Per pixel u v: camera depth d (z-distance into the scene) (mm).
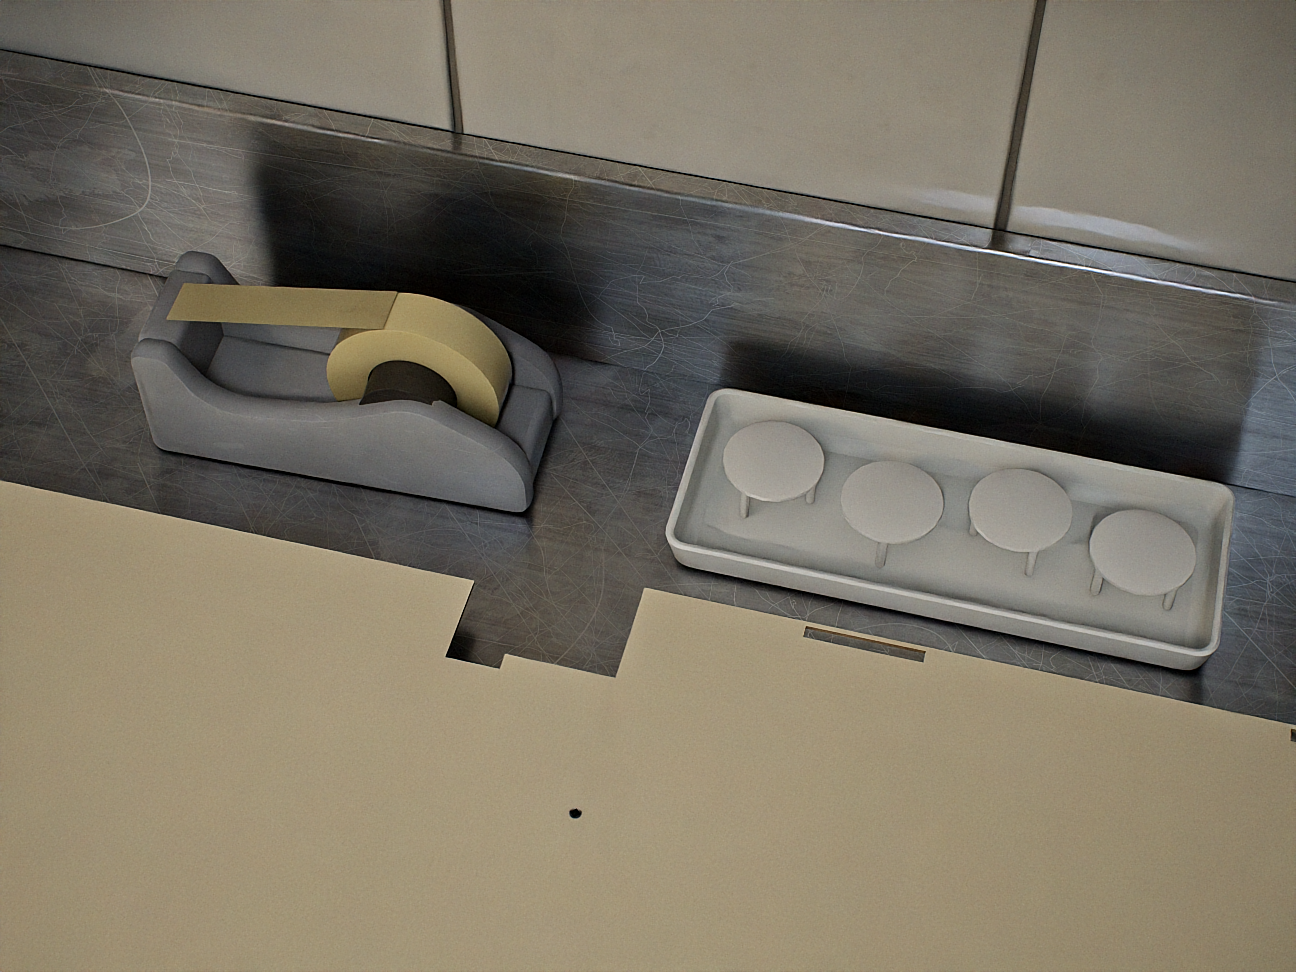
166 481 819
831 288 790
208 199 841
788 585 782
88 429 835
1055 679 744
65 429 835
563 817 710
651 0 727
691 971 676
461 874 697
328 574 772
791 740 729
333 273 856
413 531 804
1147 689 761
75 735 730
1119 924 686
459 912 689
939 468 818
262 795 715
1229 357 766
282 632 756
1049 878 697
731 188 776
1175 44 687
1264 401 779
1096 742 729
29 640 754
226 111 801
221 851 702
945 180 755
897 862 700
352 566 774
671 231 789
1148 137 718
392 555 797
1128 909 690
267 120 799
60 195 862
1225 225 739
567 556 797
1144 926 686
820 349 817
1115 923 687
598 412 841
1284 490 812
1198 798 715
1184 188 731
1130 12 681
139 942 682
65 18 804
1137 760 724
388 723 733
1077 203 748
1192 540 798
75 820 709
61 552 778
